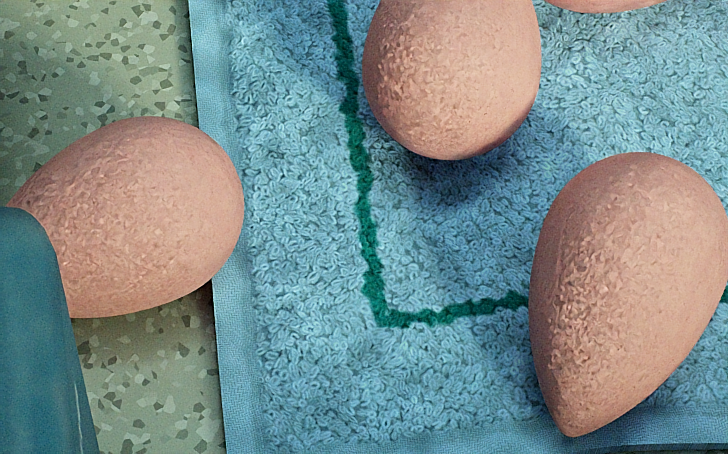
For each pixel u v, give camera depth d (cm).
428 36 38.8
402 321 39.7
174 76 43.1
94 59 43.3
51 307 25.4
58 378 24.9
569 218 37.0
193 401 39.0
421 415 38.6
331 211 41.0
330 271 40.3
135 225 36.8
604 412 37.1
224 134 41.9
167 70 43.2
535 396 38.9
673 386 39.2
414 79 38.8
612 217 36.4
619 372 36.6
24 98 42.7
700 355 39.6
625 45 43.6
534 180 41.6
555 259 37.0
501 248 40.7
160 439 38.5
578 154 42.0
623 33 43.8
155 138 37.4
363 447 38.2
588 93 42.9
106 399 38.9
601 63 43.4
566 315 36.7
